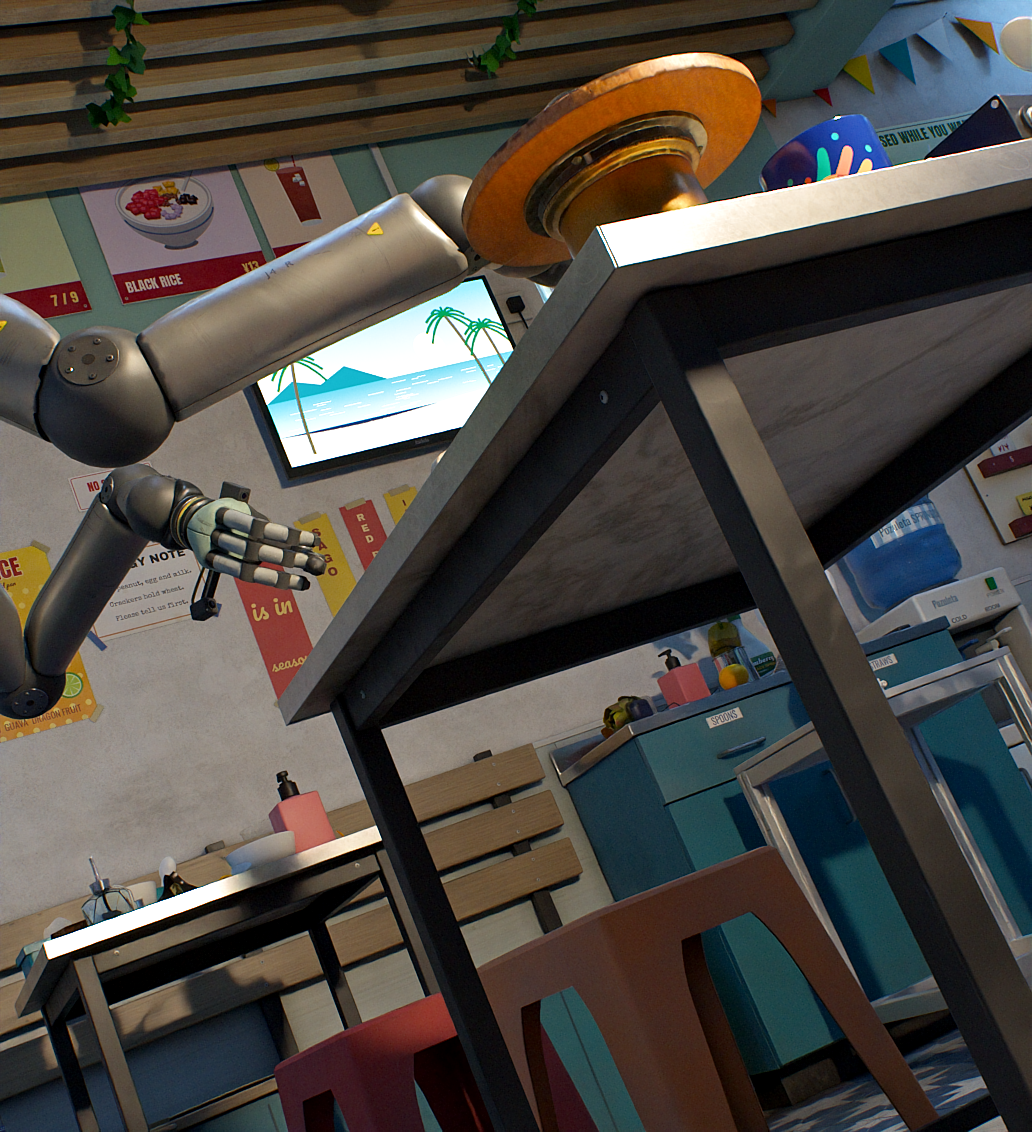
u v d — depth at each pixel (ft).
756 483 2.825
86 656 12.008
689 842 11.412
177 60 12.501
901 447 4.827
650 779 11.577
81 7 11.262
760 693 12.138
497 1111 4.622
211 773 11.976
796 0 14.897
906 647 12.617
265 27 12.265
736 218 2.879
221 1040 11.295
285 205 14.003
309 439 12.950
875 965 11.515
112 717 11.900
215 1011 11.179
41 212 13.232
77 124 12.602
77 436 3.674
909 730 11.525
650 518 4.448
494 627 4.942
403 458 13.474
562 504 3.474
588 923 5.420
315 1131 7.451
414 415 13.340
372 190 14.376
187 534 5.501
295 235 13.923
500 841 12.289
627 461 3.859
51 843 11.435
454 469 3.510
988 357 4.265
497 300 14.330
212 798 11.909
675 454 3.962
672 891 5.559
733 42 15.146
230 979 11.289
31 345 3.697
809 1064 11.321
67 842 11.471
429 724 12.665
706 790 11.678
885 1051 5.645
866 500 5.068
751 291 3.002
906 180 3.042
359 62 13.084
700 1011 6.443
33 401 3.696
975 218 3.248
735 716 11.907
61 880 11.364
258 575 5.332
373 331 13.514
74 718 11.806
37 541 12.217
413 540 3.807
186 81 12.457
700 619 5.451
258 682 12.351
